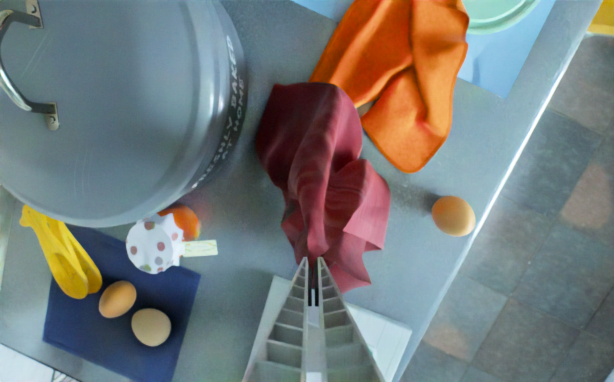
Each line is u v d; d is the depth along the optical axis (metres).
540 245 1.268
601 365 1.339
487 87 0.346
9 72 0.249
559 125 1.173
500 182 0.365
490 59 0.340
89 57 0.240
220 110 0.287
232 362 0.450
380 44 0.340
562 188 1.215
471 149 0.360
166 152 0.264
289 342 0.121
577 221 1.233
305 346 0.110
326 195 0.262
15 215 0.440
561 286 1.290
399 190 0.378
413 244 0.389
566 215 1.233
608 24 0.985
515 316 1.335
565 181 1.209
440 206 0.346
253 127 0.381
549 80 0.338
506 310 1.334
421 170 0.371
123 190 0.273
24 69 0.246
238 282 0.424
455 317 1.364
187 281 0.430
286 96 0.367
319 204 0.199
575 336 1.326
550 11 0.326
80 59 0.241
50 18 0.237
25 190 0.286
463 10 0.319
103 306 0.389
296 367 0.111
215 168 0.366
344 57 0.341
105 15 0.235
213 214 0.409
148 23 0.238
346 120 0.343
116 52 0.239
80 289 0.421
